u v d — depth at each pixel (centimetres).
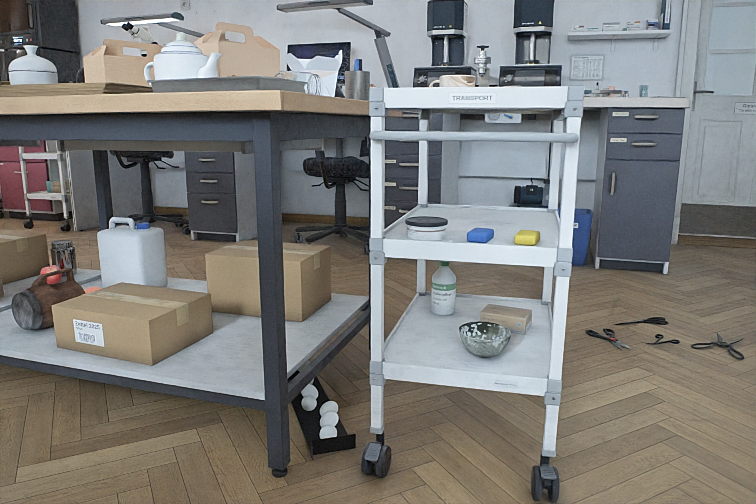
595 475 131.1
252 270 174.3
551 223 146.1
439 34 370.3
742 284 291.5
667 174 298.6
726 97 396.7
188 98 111.4
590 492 125.0
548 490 122.7
